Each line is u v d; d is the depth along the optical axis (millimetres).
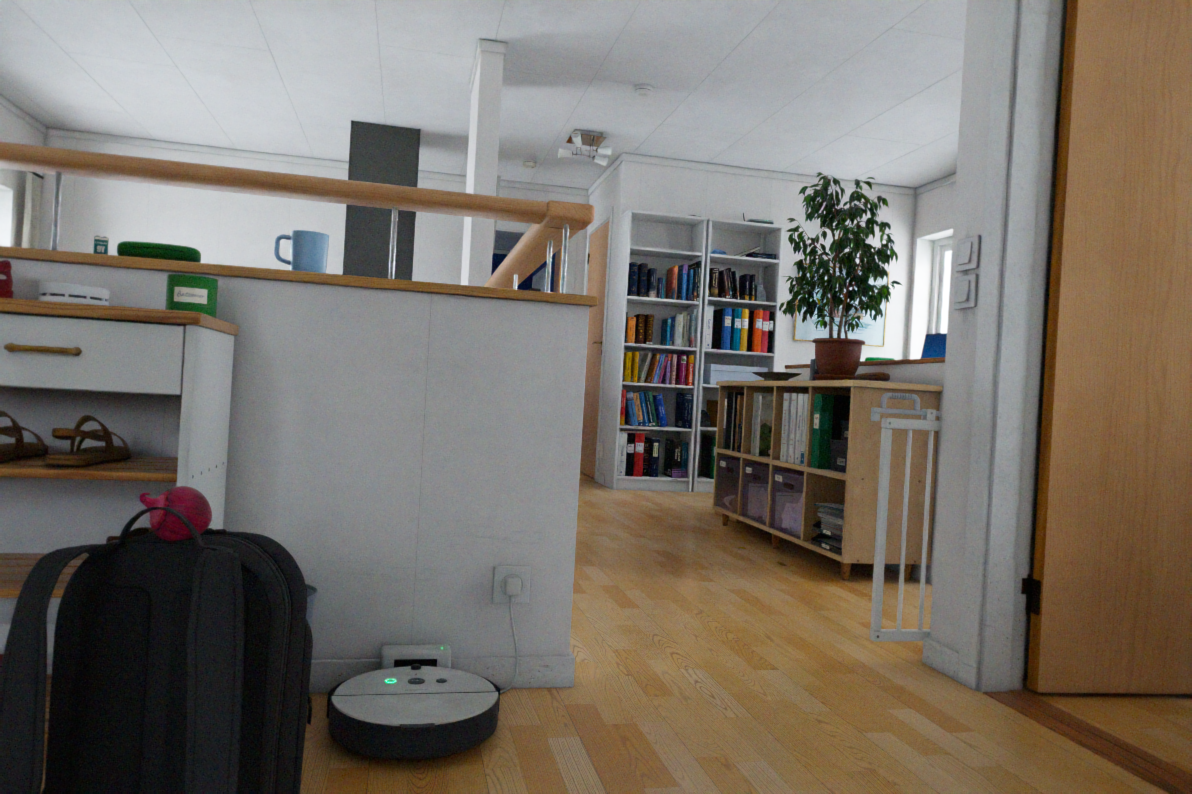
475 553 1913
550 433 1947
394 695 1623
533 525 1941
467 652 1912
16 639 1058
